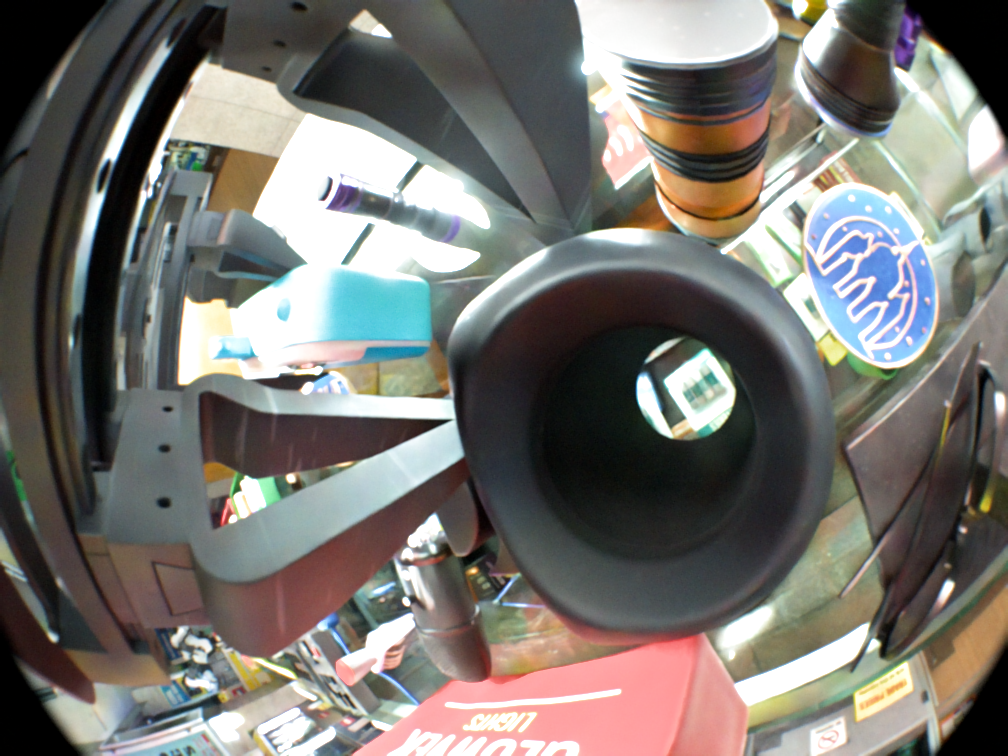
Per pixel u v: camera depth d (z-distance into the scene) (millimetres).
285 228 540
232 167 1186
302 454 65
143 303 102
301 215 506
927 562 70
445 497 70
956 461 64
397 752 155
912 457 83
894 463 89
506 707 177
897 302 88
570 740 115
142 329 106
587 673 177
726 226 119
